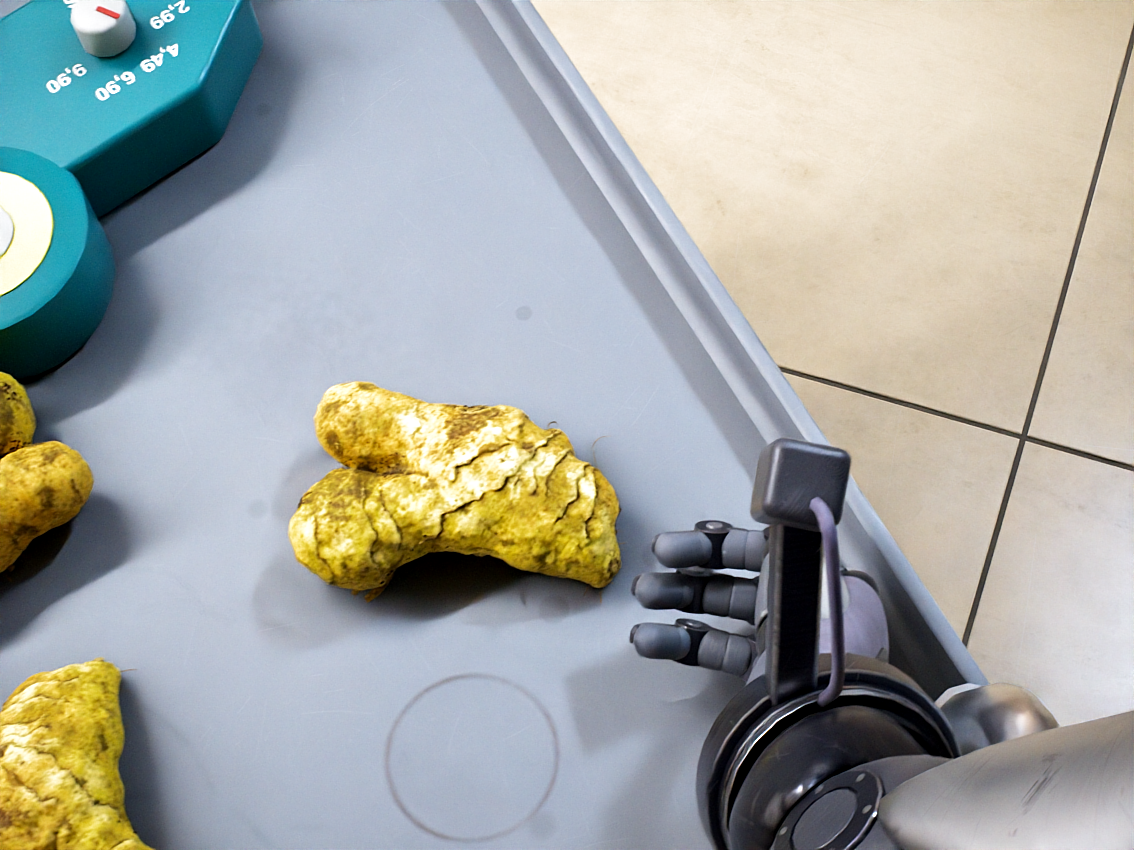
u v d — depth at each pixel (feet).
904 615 2.114
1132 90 5.778
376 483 2.132
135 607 2.194
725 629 2.138
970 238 5.591
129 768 2.111
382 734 2.111
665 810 2.054
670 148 5.789
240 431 2.283
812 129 5.787
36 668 2.169
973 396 5.372
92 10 2.354
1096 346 5.413
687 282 2.306
